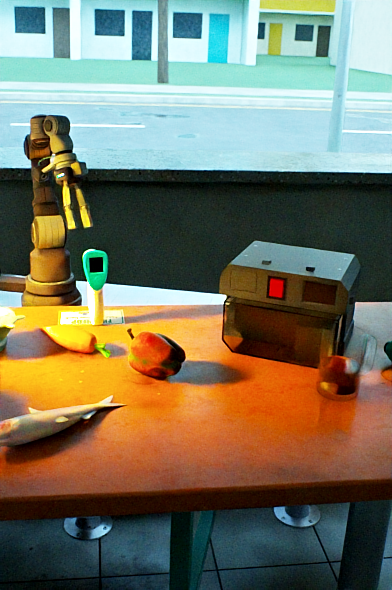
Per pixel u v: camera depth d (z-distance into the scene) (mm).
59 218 1498
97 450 971
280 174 2190
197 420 1057
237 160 2326
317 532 1963
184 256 2327
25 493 874
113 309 1457
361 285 2454
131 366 1172
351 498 933
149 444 990
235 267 1257
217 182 2253
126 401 1101
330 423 1063
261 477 927
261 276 1246
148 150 2447
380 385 1186
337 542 1927
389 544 1926
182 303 1844
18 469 921
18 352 1249
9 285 1585
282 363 1251
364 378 1208
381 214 2369
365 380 1201
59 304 1512
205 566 1820
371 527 1327
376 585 1393
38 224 1475
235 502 909
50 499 871
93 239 2264
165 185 2234
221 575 1792
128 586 1742
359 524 1336
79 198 1384
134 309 1462
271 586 1762
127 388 1141
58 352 1256
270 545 1906
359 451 994
